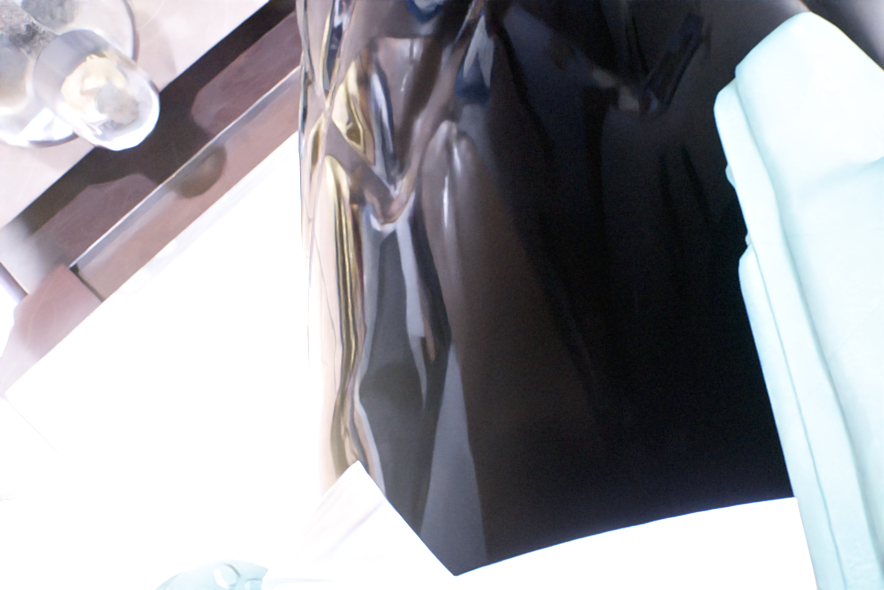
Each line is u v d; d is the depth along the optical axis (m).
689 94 0.127
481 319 0.124
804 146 0.094
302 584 0.135
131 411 0.596
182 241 0.580
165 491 0.632
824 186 0.089
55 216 0.628
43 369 0.560
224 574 0.154
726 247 0.118
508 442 0.116
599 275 0.120
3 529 1.692
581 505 0.110
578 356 0.117
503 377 0.120
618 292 0.118
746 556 0.192
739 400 0.111
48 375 0.557
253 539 0.688
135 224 0.613
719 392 0.111
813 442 0.079
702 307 0.116
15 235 0.630
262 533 0.690
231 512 0.668
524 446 0.115
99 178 0.634
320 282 0.149
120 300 0.570
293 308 0.631
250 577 0.157
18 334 0.579
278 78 0.634
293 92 0.634
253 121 0.630
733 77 0.128
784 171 0.094
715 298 0.116
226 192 0.605
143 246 0.602
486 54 0.138
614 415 0.113
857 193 0.086
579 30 0.135
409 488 0.122
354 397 0.134
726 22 0.132
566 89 0.131
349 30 0.158
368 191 0.143
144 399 0.597
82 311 0.574
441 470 0.120
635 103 0.129
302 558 0.125
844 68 0.100
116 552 1.843
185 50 0.599
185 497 0.642
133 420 0.599
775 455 0.108
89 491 1.760
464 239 0.129
